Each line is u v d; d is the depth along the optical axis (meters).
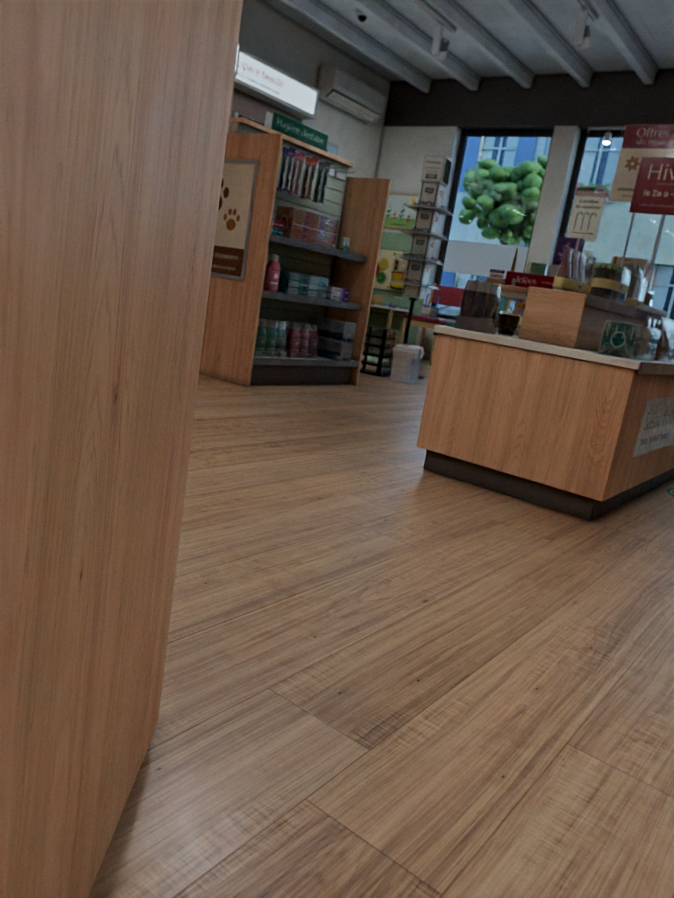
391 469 2.513
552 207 6.926
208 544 1.553
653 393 2.369
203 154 0.619
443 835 0.809
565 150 6.810
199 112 0.579
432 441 2.536
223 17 0.615
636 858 0.823
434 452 2.568
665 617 1.563
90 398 0.413
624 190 3.887
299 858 0.744
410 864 0.760
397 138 7.891
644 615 1.555
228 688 1.027
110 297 0.422
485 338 2.373
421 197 5.502
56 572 0.401
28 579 0.360
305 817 0.802
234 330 3.865
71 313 0.362
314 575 1.479
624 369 2.125
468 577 1.609
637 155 3.834
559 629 1.411
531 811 0.873
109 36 0.355
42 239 0.313
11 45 0.260
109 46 0.358
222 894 0.686
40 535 0.367
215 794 0.815
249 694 1.020
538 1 5.339
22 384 0.316
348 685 1.086
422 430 2.557
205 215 0.670
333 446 2.731
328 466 2.409
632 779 0.969
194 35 0.524
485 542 1.876
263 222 3.681
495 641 1.313
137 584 0.622
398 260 7.987
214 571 1.418
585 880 0.777
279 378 4.093
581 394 2.207
